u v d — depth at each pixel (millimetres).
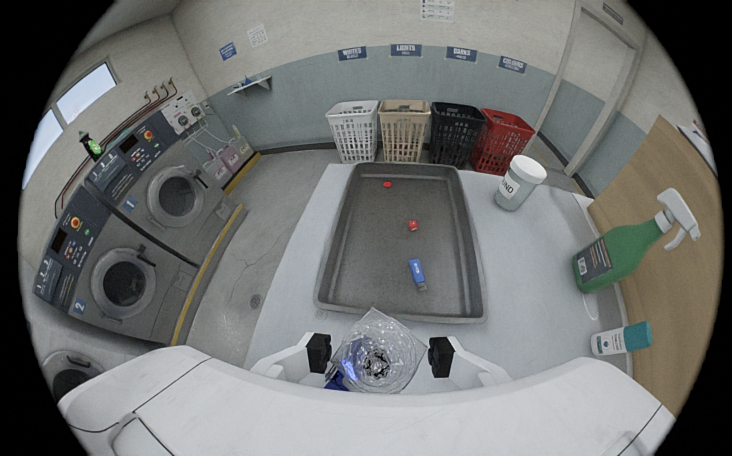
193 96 1281
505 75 1060
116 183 470
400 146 1827
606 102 703
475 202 361
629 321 145
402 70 1306
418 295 265
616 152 849
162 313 852
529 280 254
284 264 323
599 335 153
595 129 1011
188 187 1206
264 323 263
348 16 897
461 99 1420
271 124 2007
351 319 259
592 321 185
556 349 183
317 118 1902
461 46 976
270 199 1820
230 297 1225
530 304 232
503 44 821
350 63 1307
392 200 379
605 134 939
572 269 247
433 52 1094
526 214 331
